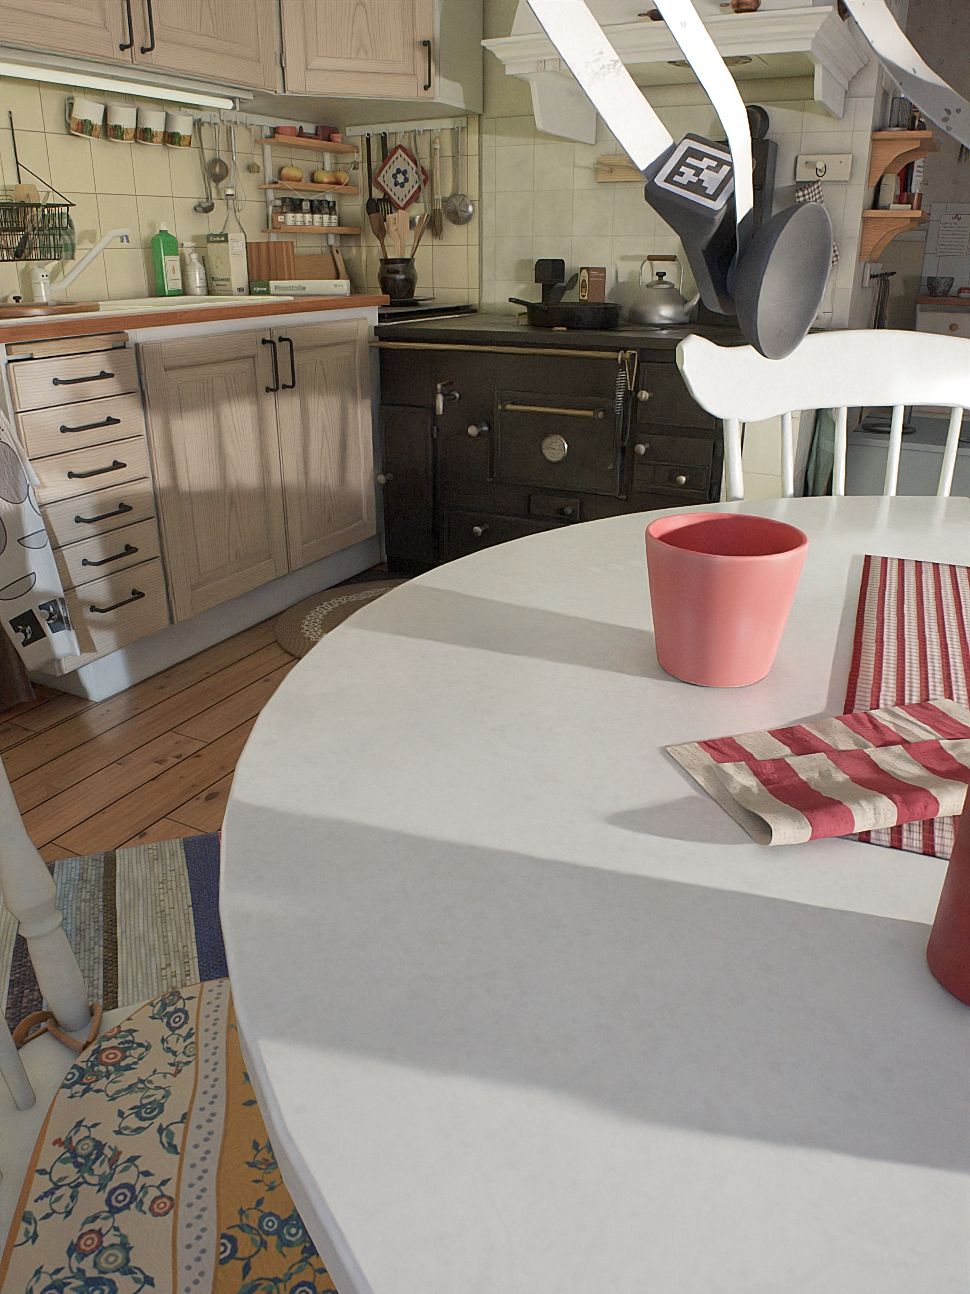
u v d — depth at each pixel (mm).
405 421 2928
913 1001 353
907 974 367
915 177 3031
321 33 2722
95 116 2438
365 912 406
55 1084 681
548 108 2698
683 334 2566
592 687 616
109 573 2173
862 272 2973
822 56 2262
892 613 734
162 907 1546
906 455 2665
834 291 2851
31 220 2236
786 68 2582
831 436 2574
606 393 2606
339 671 640
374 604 762
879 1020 345
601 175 3048
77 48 2113
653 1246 265
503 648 677
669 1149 295
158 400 2201
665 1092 316
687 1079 321
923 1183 281
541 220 3215
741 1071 324
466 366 2784
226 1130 622
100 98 2558
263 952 382
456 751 538
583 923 399
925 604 752
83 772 1963
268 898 415
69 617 1972
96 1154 604
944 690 604
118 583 2199
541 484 2777
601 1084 320
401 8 2778
